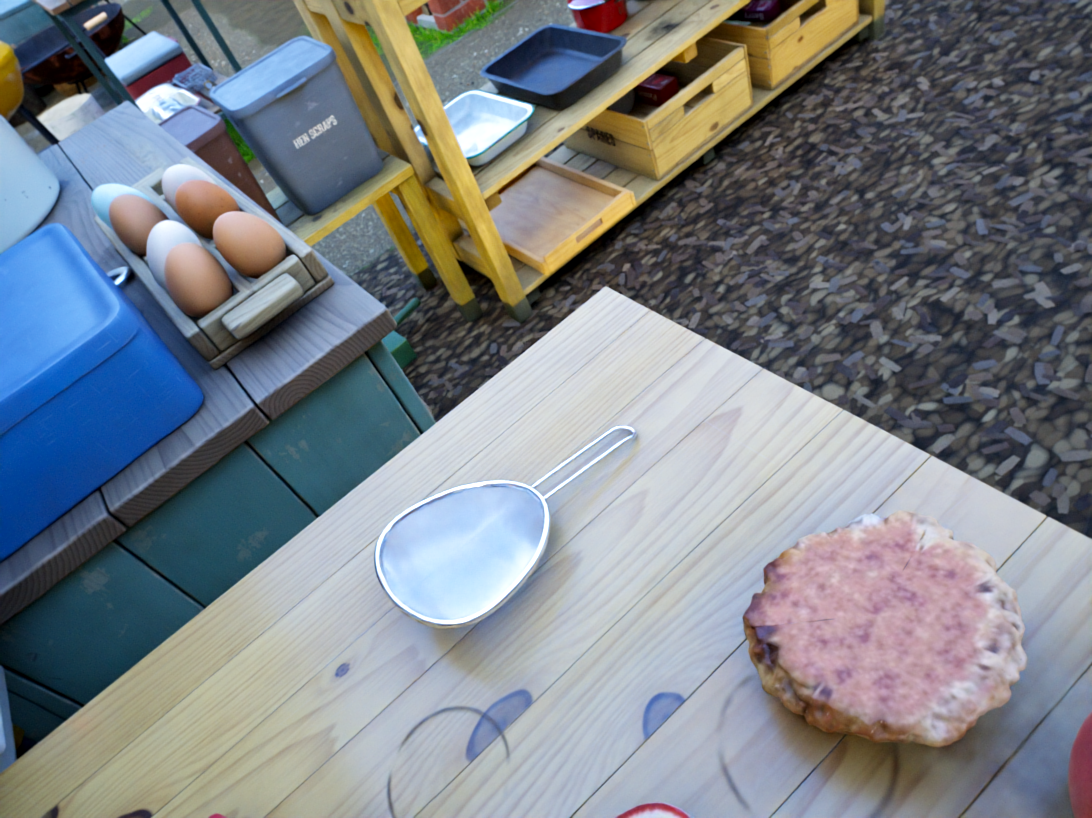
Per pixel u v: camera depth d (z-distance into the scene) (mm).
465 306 1979
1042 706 270
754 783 283
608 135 2064
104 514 512
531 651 345
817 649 271
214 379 573
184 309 567
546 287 2010
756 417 388
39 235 633
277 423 569
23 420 482
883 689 253
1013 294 1507
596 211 2008
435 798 317
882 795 268
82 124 3486
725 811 280
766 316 1680
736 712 301
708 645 321
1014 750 264
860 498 342
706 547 350
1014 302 1494
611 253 2012
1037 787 256
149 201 670
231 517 583
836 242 1761
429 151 1923
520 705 331
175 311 584
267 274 576
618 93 1805
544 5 3256
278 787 343
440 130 1576
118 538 537
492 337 1949
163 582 574
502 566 376
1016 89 1901
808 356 1573
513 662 345
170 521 555
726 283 1793
